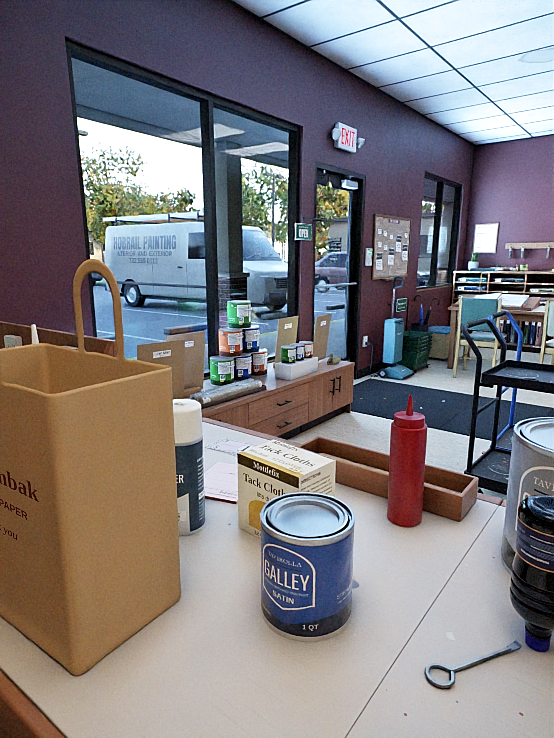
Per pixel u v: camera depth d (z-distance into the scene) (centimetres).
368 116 498.1
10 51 234.7
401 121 556.1
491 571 67.7
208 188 349.5
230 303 347.9
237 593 62.9
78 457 47.1
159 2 293.3
